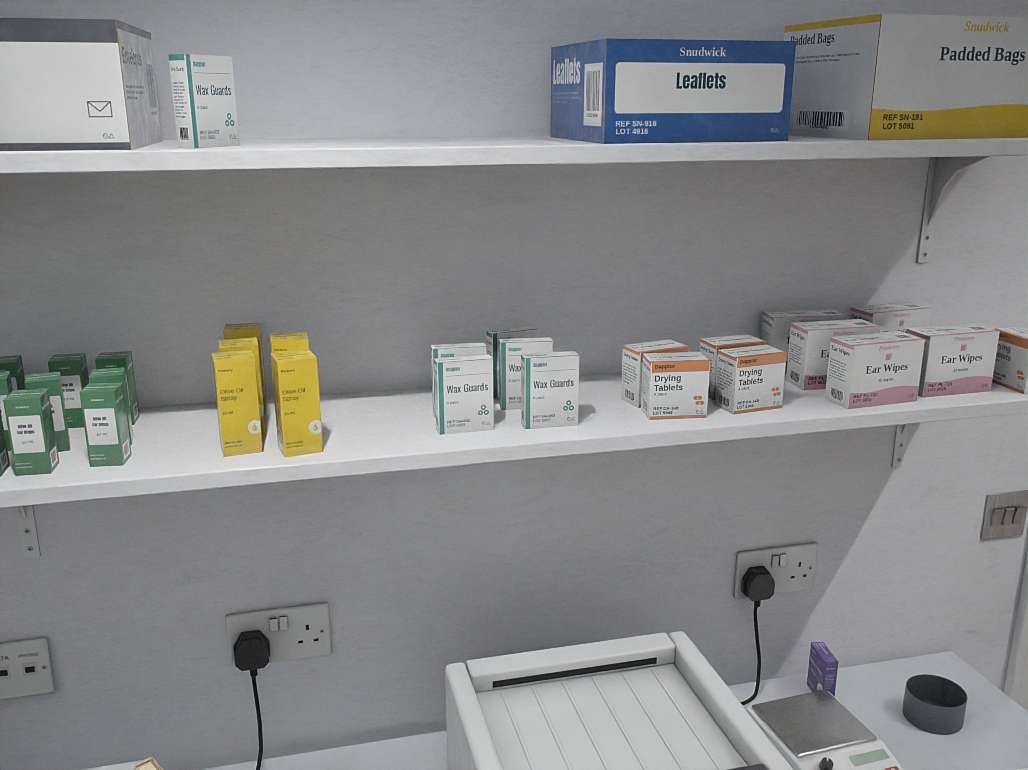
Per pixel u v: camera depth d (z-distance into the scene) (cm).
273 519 134.5
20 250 116.6
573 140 114.5
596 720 124.8
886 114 112.8
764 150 108.9
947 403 126.7
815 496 156.2
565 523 146.2
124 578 131.6
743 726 118.9
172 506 130.4
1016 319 155.9
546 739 121.1
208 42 115.1
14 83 90.4
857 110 114.4
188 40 114.6
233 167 95.5
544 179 130.0
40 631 130.8
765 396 123.4
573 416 117.9
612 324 138.6
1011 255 152.1
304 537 136.4
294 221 123.5
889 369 124.7
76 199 116.5
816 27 120.6
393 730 149.2
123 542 130.1
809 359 131.2
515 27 123.4
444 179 126.7
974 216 148.4
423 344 132.5
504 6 122.3
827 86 119.5
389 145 102.9
